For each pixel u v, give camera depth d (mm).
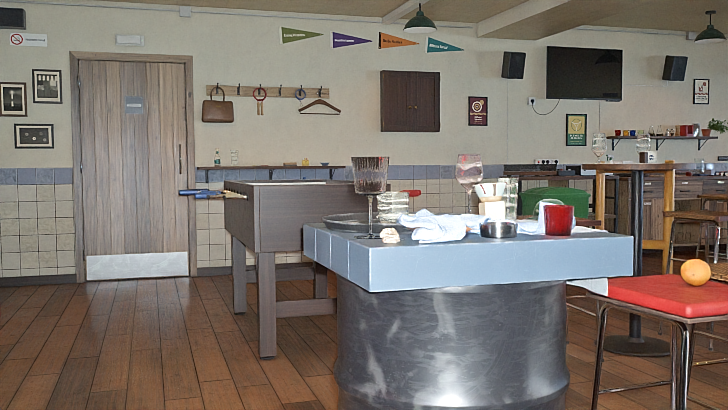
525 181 7678
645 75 8073
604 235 1566
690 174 7789
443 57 7309
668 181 5821
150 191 6505
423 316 1495
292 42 6826
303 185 3675
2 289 6029
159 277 6621
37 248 6240
